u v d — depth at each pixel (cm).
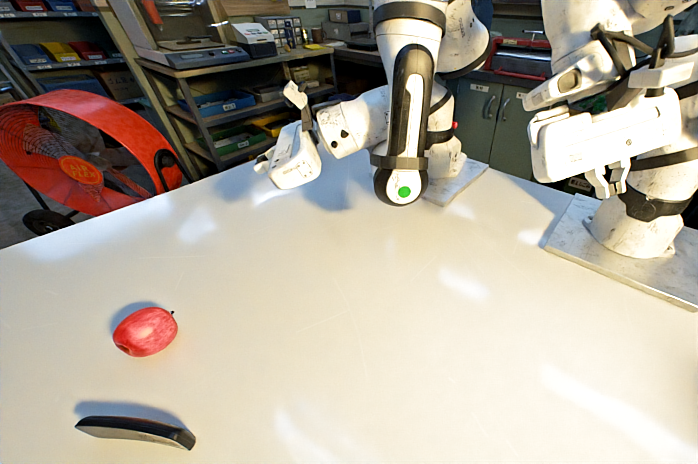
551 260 66.6
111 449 39.2
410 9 40.0
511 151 175.1
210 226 74.1
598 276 63.1
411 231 73.7
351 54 204.3
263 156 55.8
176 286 59.4
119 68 337.1
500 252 68.4
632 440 40.6
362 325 53.2
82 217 196.0
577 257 65.0
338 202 83.0
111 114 150.9
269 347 49.7
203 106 181.9
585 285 61.1
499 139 175.6
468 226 75.6
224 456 38.4
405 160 48.5
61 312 54.8
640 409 43.5
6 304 56.1
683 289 58.6
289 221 76.1
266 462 37.9
